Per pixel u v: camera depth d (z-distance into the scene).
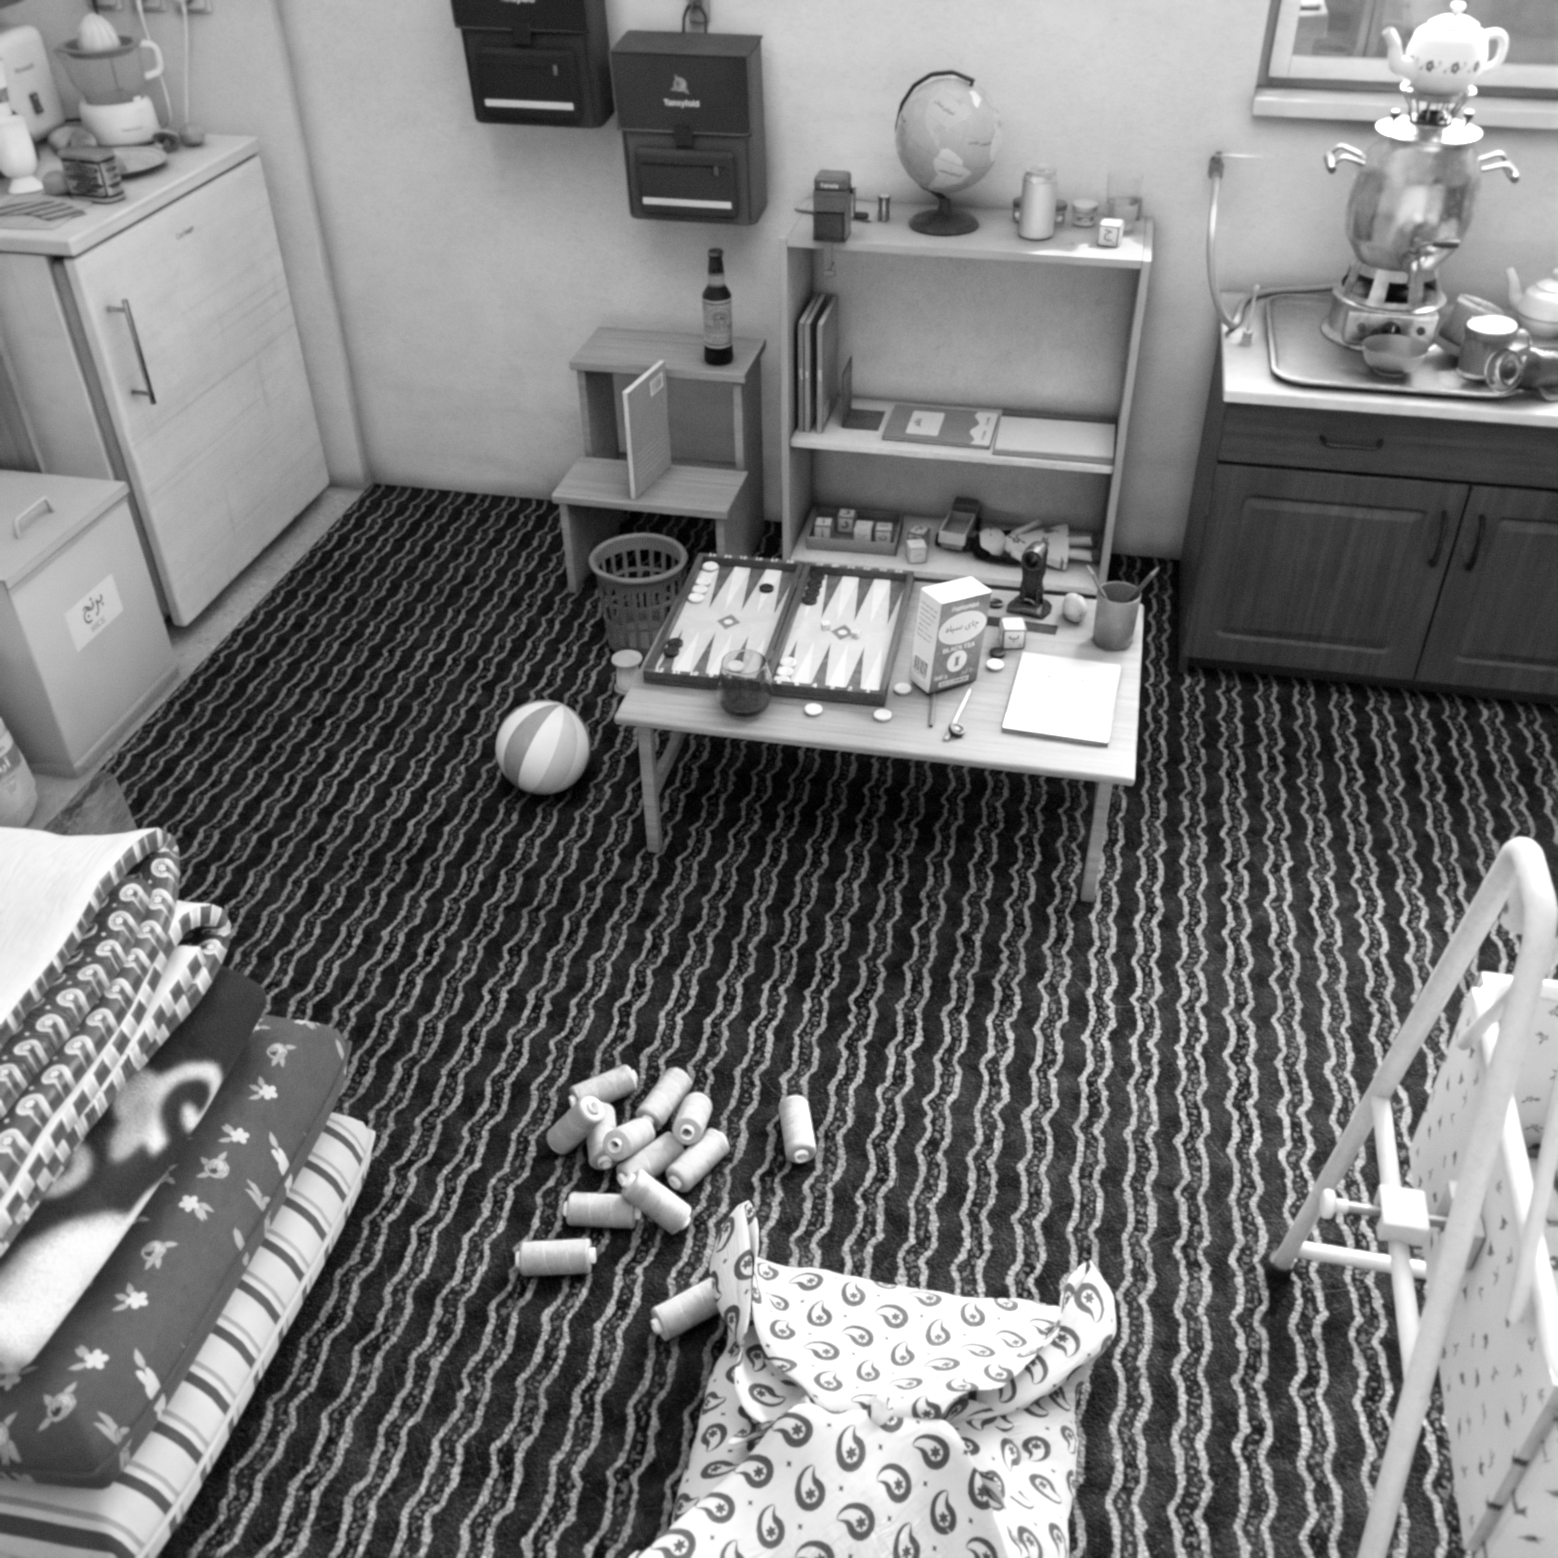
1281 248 2.938
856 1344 1.678
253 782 2.755
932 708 2.393
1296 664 2.930
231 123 3.192
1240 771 2.760
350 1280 1.924
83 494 2.748
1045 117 2.884
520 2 2.808
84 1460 1.450
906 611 2.629
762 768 2.778
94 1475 1.456
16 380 2.734
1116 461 2.996
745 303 3.235
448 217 3.259
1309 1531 1.663
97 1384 1.474
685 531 3.505
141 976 1.578
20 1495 1.556
